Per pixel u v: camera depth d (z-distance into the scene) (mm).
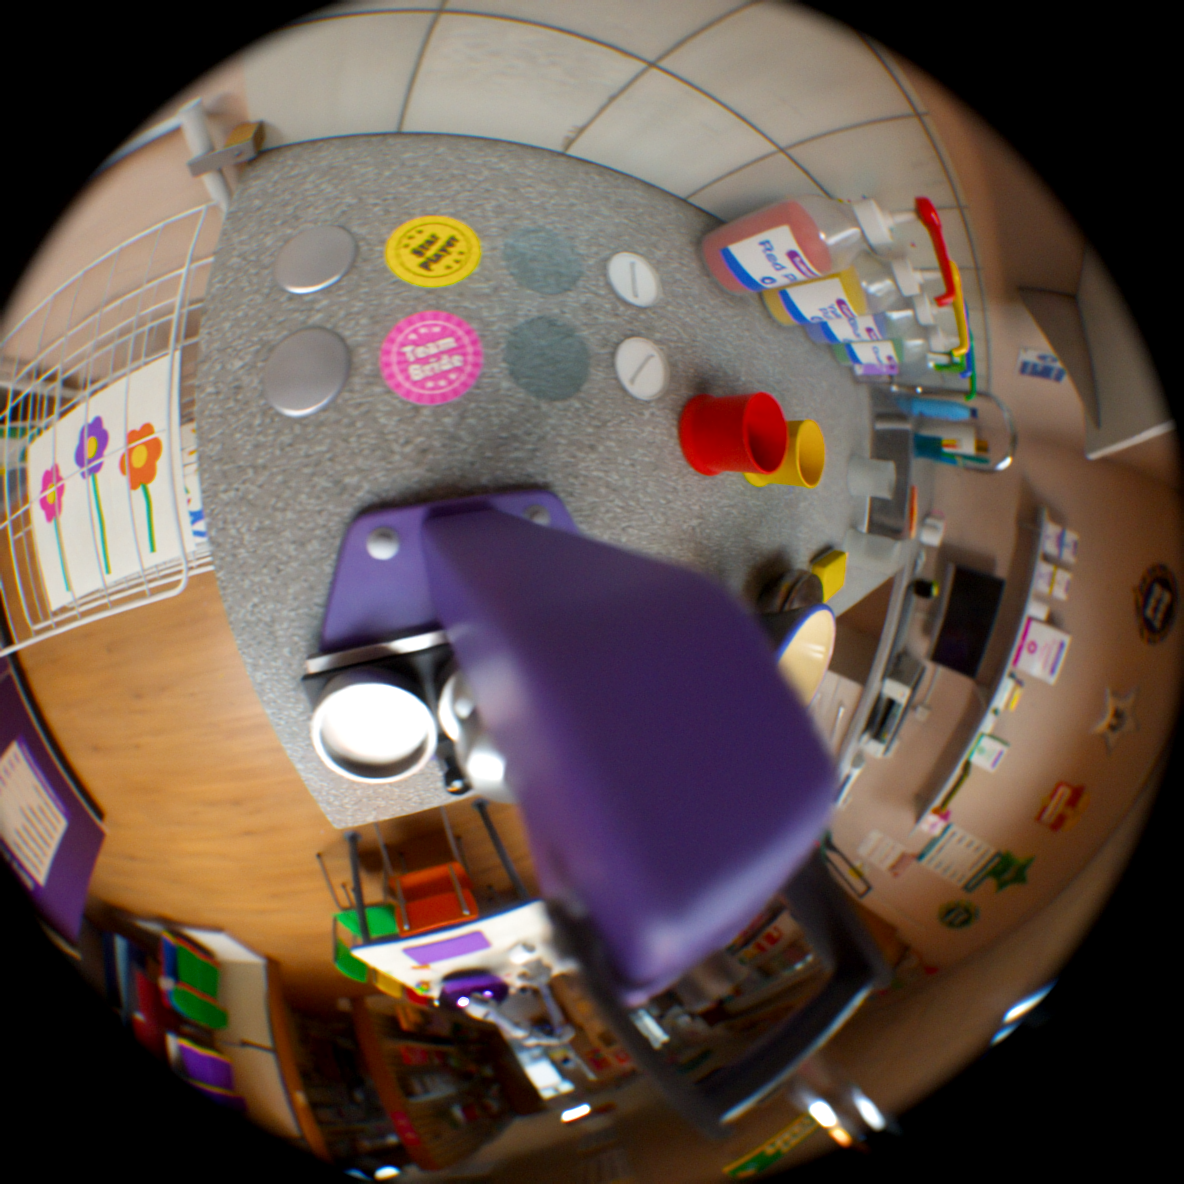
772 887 51
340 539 207
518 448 247
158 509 195
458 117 105
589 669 58
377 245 152
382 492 212
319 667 195
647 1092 1762
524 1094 1553
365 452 200
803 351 376
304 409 169
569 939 53
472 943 870
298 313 147
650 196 219
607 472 286
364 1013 1329
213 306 110
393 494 216
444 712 211
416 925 773
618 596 73
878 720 1214
